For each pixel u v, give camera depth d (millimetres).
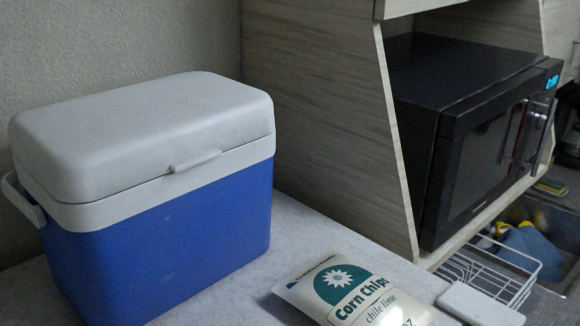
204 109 601
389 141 756
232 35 928
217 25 895
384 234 829
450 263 1411
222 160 610
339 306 598
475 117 801
